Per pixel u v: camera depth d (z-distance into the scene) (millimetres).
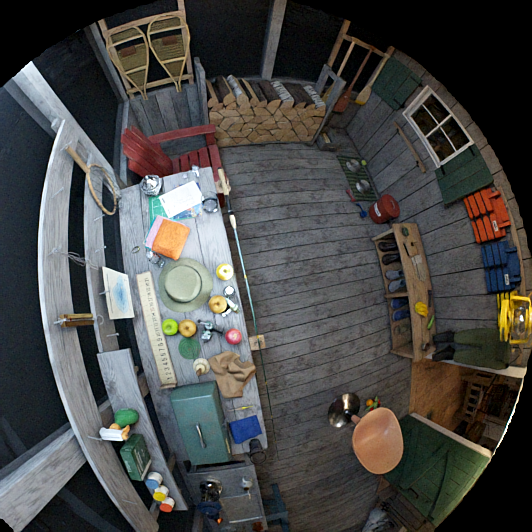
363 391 2012
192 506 1231
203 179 1150
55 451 352
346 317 2032
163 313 1131
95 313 702
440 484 623
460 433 1969
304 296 2037
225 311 1125
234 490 1201
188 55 941
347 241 2051
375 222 2054
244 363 1086
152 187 1041
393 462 1103
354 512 1953
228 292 946
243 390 1122
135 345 1276
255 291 2037
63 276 541
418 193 1425
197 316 1131
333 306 2035
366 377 2017
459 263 1139
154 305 1120
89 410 519
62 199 538
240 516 1189
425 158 1106
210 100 1289
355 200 2037
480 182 486
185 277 1034
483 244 768
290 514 1965
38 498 199
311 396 2013
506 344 498
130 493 517
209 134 1554
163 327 1056
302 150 2078
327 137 2040
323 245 2049
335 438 1999
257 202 2058
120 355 678
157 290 1134
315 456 1993
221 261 1138
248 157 2072
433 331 1580
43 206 449
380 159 1768
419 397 2007
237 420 1116
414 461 1202
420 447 1323
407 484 970
